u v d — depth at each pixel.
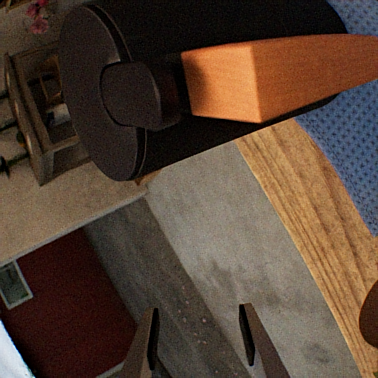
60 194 2.376
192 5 0.122
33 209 2.243
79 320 4.912
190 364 3.891
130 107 0.106
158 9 0.114
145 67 0.086
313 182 0.266
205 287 2.585
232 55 0.081
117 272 4.753
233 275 2.174
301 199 0.284
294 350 1.942
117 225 3.775
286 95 0.087
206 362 3.369
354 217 0.245
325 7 0.174
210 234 2.199
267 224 1.704
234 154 1.696
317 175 0.260
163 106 0.087
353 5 0.168
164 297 3.494
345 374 1.602
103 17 0.105
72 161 2.508
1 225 2.089
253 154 0.311
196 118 0.130
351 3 0.169
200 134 0.139
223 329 2.650
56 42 2.215
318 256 0.293
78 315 4.937
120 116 0.115
